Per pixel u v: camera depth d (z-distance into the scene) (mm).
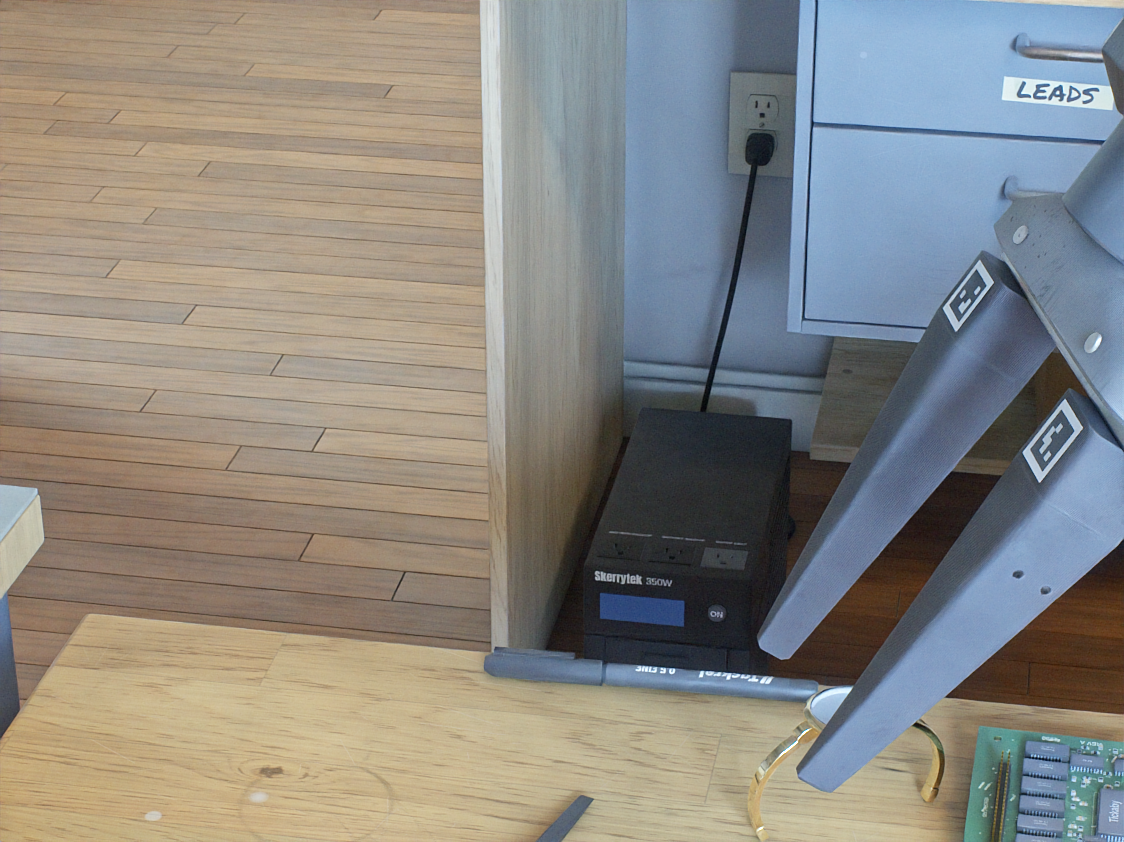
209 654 1120
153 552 2730
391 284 3344
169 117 3891
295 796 1027
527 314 2315
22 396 3058
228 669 1109
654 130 2805
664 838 1001
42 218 3543
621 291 2849
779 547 2515
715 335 2901
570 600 2642
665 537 2349
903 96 2062
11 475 2883
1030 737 1036
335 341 3191
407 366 3128
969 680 2507
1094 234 684
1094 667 2527
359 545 2742
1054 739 1034
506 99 2145
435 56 4136
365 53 4149
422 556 2722
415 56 4136
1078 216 689
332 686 1097
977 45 2032
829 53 2057
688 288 2881
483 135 2138
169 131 3839
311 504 2822
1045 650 2555
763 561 2373
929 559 2714
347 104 3940
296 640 1130
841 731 707
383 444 2948
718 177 2816
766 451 2498
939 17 2028
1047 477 662
